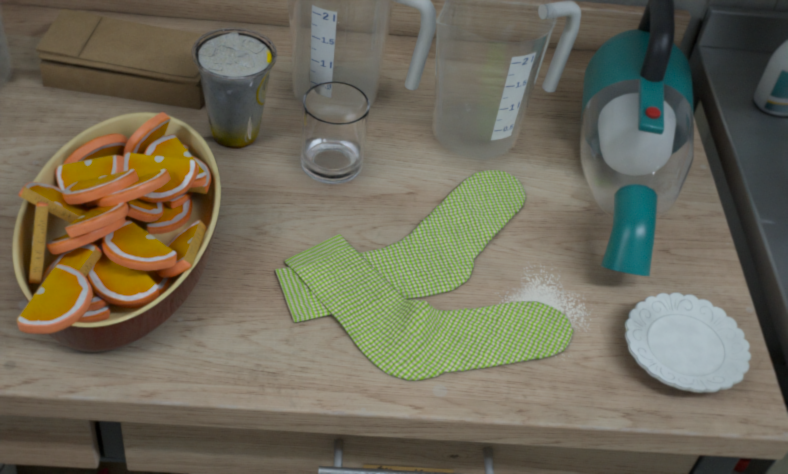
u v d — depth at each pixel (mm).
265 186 1230
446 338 1092
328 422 1033
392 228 1201
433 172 1273
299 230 1186
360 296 1116
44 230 1043
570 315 1135
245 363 1052
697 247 1225
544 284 1162
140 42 1319
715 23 1445
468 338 1094
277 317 1096
